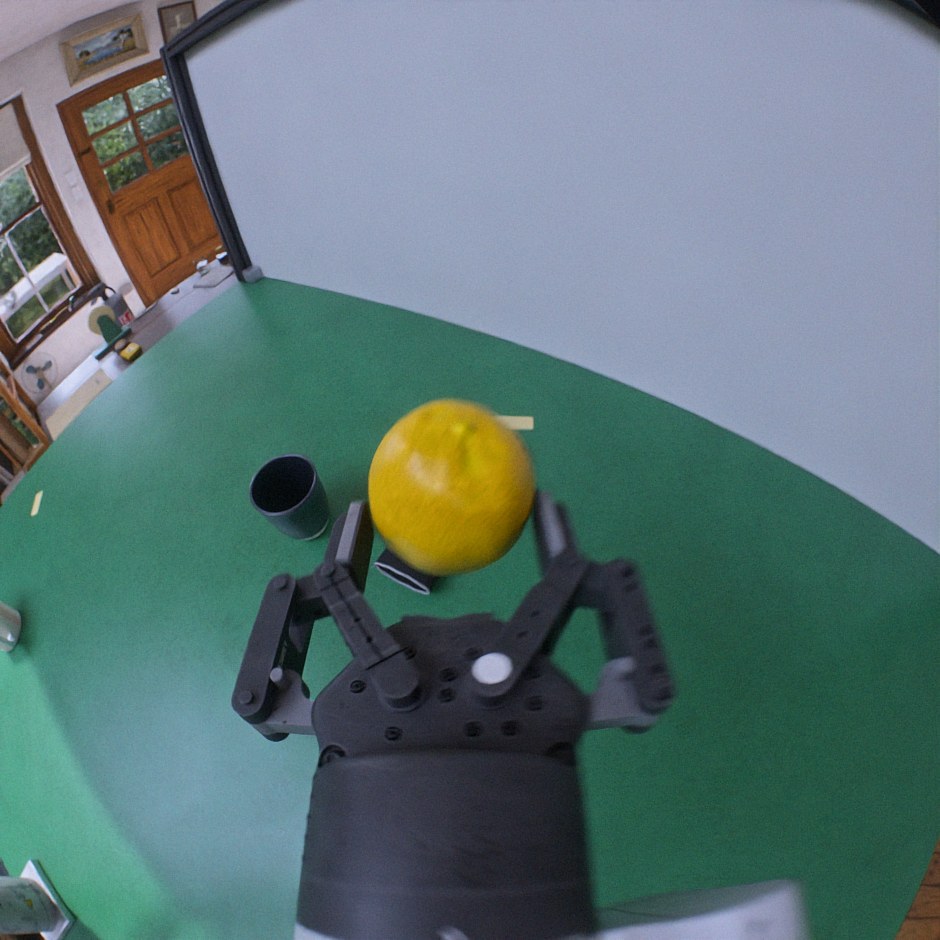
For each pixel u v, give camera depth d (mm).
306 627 158
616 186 414
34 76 884
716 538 475
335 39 389
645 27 233
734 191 331
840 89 159
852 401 396
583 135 382
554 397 632
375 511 178
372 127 508
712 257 409
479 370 679
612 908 81
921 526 401
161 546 533
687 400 587
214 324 874
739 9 158
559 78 335
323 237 764
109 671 422
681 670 391
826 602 401
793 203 294
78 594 491
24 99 969
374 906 53
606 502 520
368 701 114
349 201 655
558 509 181
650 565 466
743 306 427
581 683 399
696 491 517
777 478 515
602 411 609
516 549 495
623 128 349
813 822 252
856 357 357
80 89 1285
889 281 266
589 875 67
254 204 783
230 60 467
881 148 173
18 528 578
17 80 786
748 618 411
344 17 351
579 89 335
